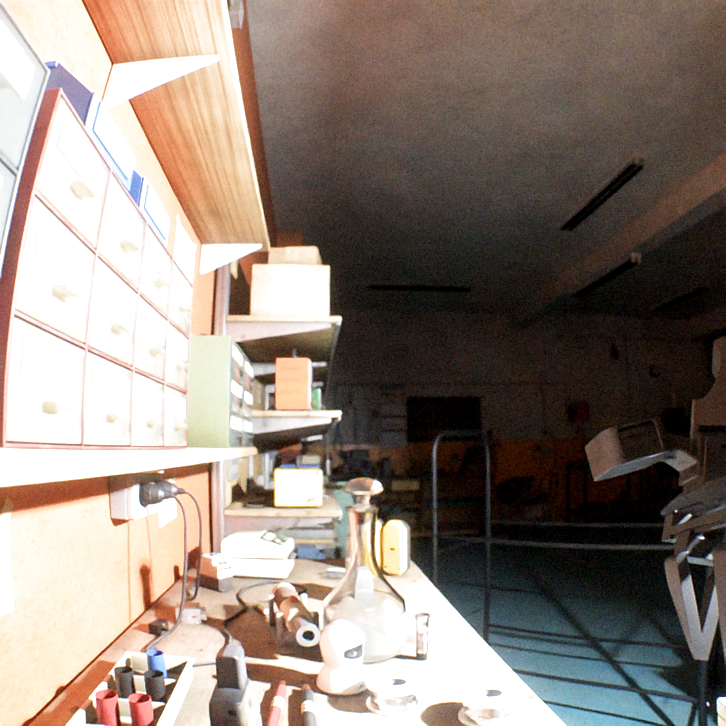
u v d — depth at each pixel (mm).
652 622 2567
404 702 507
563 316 7222
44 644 472
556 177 3371
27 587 460
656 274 5349
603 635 2518
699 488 283
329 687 558
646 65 2110
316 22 1980
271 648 713
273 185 3521
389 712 504
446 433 2349
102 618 654
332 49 2169
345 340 6837
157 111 809
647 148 2875
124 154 393
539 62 2207
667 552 4234
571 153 3041
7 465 221
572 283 5198
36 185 257
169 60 675
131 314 449
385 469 6177
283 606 762
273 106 2606
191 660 575
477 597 3611
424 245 4704
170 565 1071
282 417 1618
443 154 3142
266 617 867
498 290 6104
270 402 3550
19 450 237
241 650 361
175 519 1150
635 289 5950
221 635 753
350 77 2387
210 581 1030
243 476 2140
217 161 1003
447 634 777
